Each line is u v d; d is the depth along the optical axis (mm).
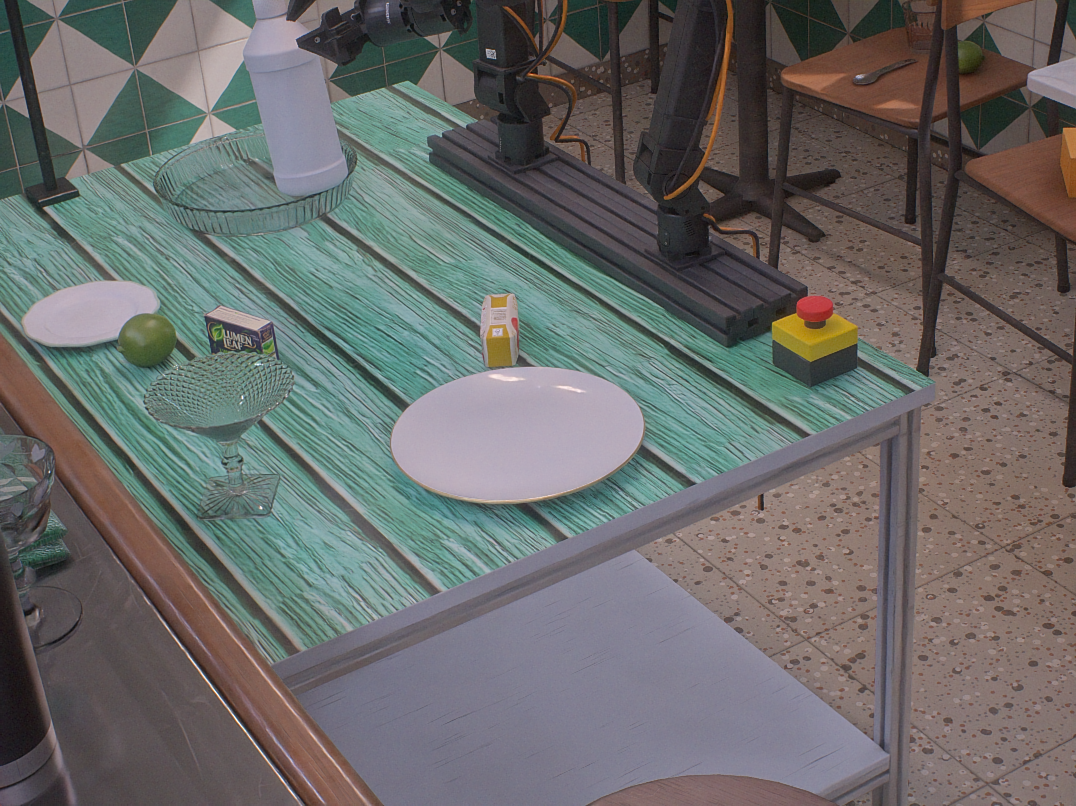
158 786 1150
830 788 2298
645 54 4899
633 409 2040
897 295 3828
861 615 2946
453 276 2386
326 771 1145
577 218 2427
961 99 3515
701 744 2376
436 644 2589
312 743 1168
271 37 2149
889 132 4456
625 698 2463
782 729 2389
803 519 3180
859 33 4433
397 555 1874
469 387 2113
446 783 2349
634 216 2404
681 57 2154
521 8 2449
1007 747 2665
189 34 4220
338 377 2187
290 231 2535
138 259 2495
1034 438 3341
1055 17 3520
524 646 2572
